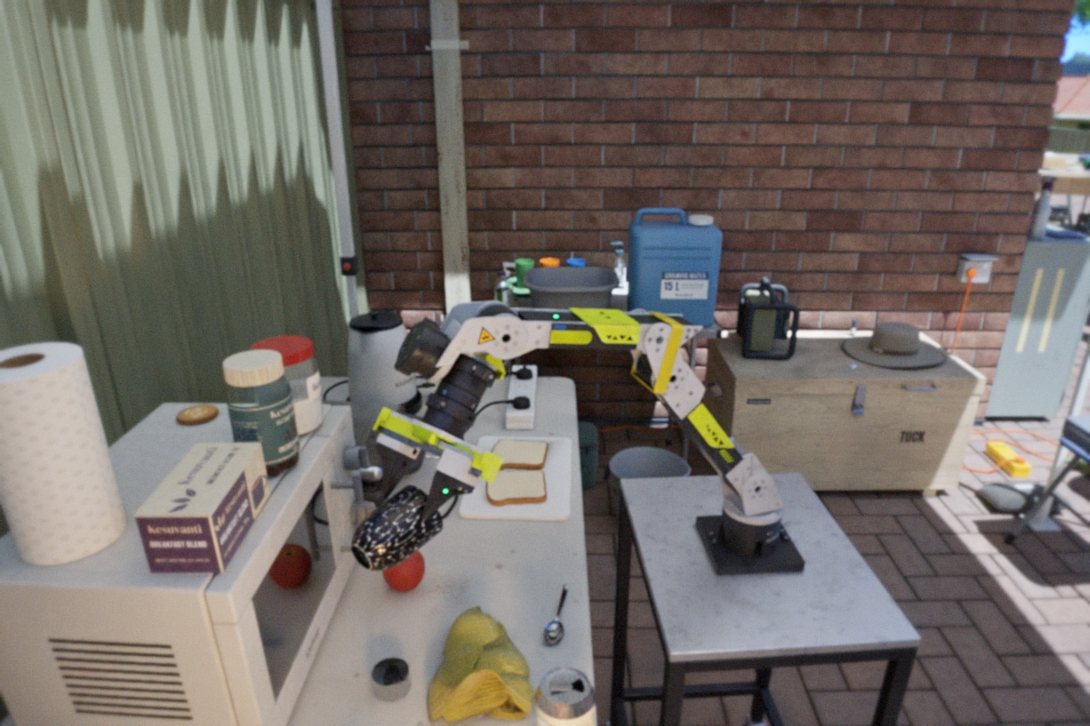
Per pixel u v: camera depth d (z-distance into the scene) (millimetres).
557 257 2931
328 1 1886
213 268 1735
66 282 1152
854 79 2633
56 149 1120
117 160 1328
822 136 2717
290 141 2221
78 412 695
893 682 973
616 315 926
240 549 746
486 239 2916
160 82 1456
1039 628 1951
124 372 1373
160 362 1485
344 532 1056
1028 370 3068
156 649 711
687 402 969
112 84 1284
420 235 2914
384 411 903
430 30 2628
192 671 720
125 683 731
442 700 836
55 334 1175
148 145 1443
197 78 1624
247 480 774
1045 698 1719
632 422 3205
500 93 2698
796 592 1039
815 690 1780
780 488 1311
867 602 1014
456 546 1170
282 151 2162
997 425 3155
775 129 2712
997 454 2829
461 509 1255
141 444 964
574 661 931
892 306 2963
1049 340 3013
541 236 2901
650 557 1124
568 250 2928
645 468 2519
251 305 1959
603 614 2058
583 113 2716
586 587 1075
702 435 992
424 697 875
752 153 2750
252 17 1916
